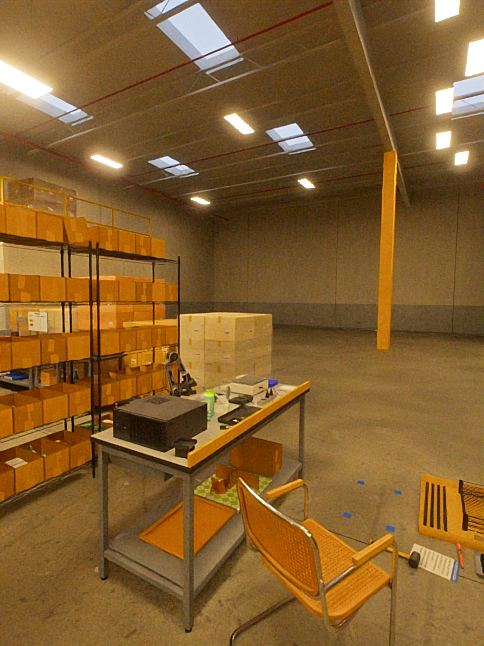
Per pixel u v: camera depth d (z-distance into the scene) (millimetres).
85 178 16064
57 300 2929
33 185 7827
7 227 2572
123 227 18094
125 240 3530
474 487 3107
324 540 1818
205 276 24601
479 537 2439
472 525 2578
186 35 8825
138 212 18945
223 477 2922
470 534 2554
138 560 2011
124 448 1909
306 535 1284
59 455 3002
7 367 2605
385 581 1559
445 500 2945
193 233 23215
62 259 3390
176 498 2637
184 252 22480
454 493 3096
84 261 8984
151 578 1899
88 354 3206
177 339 4309
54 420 2949
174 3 7871
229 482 2871
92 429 3277
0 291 2548
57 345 2950
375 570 1618
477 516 2769
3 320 7434
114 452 2000
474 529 2611
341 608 1424
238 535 2232
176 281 21911
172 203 21295
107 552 2088
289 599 1966
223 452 2002
